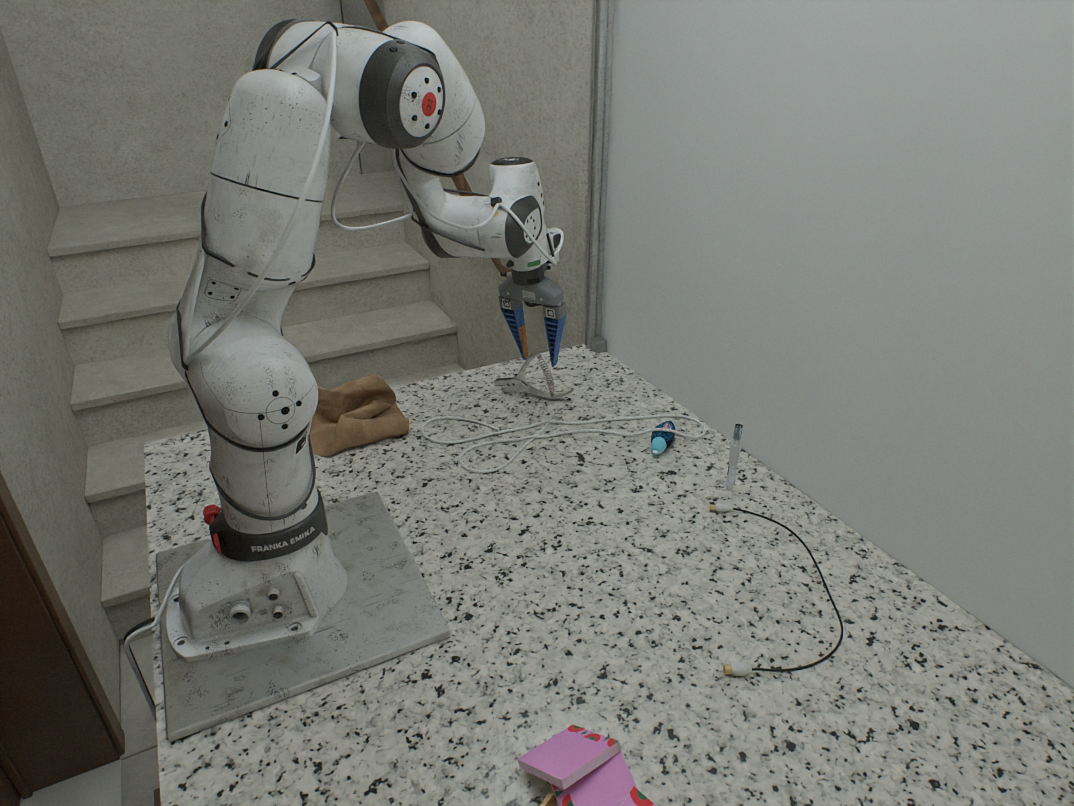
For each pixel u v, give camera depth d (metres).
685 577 0.971
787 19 0.950
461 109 0.843
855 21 0.861
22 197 2.257
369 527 1.043
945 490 0.901
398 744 0.752
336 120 0.723
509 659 0.850
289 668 0.821
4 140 2.200
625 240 1.428
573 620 0.904
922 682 0.818
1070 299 0.718
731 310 1.191
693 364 1.321
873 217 0.904
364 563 0.976
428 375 2.702
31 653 1.464
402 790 0.707
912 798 0.697
